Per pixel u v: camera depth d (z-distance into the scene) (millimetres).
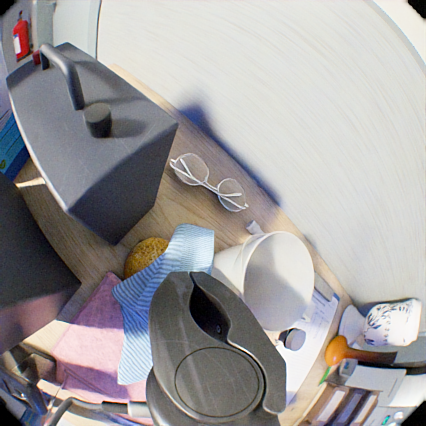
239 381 50
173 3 125
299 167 236
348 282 325
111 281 166
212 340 72
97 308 154
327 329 281
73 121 65
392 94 82
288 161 242
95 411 85
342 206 225
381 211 177
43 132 56
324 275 322
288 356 228
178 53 200
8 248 62
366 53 73
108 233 129
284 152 235
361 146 151
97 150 67
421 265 143
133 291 150
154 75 257
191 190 254
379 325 204
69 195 57
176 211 236
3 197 86
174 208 236
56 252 153
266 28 118
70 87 53
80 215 67
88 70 75
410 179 117
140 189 123
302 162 227
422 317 158
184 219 237
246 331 80
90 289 163
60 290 101
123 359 128
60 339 119
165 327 75
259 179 305
